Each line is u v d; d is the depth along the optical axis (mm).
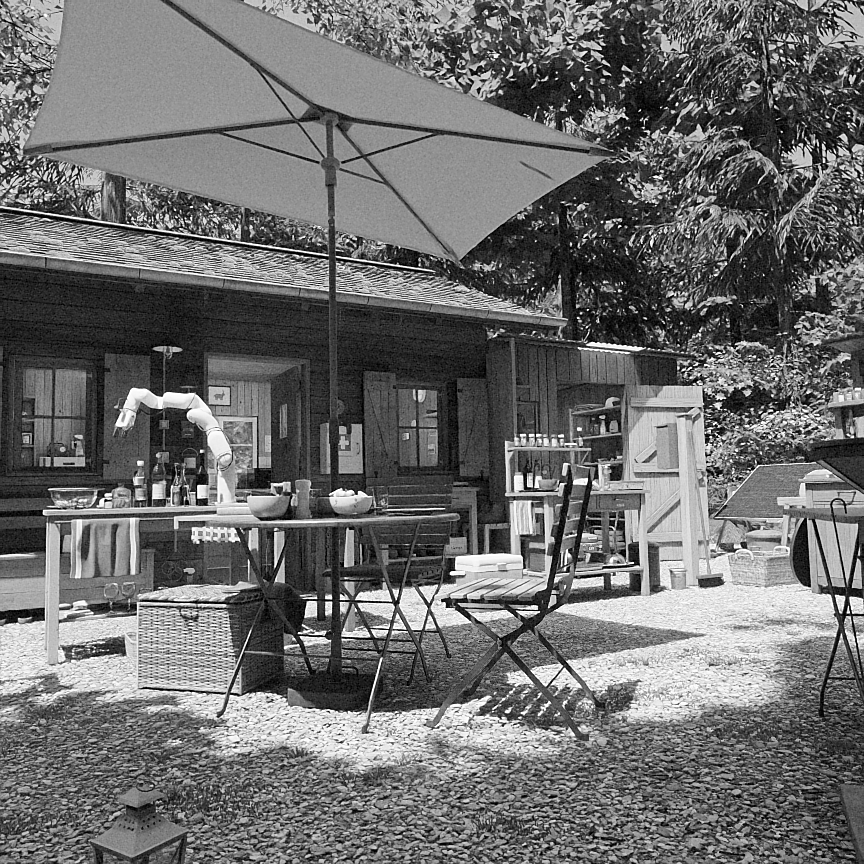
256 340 6332
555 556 2432
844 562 5346
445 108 2978
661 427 6300
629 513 8276
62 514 3727
